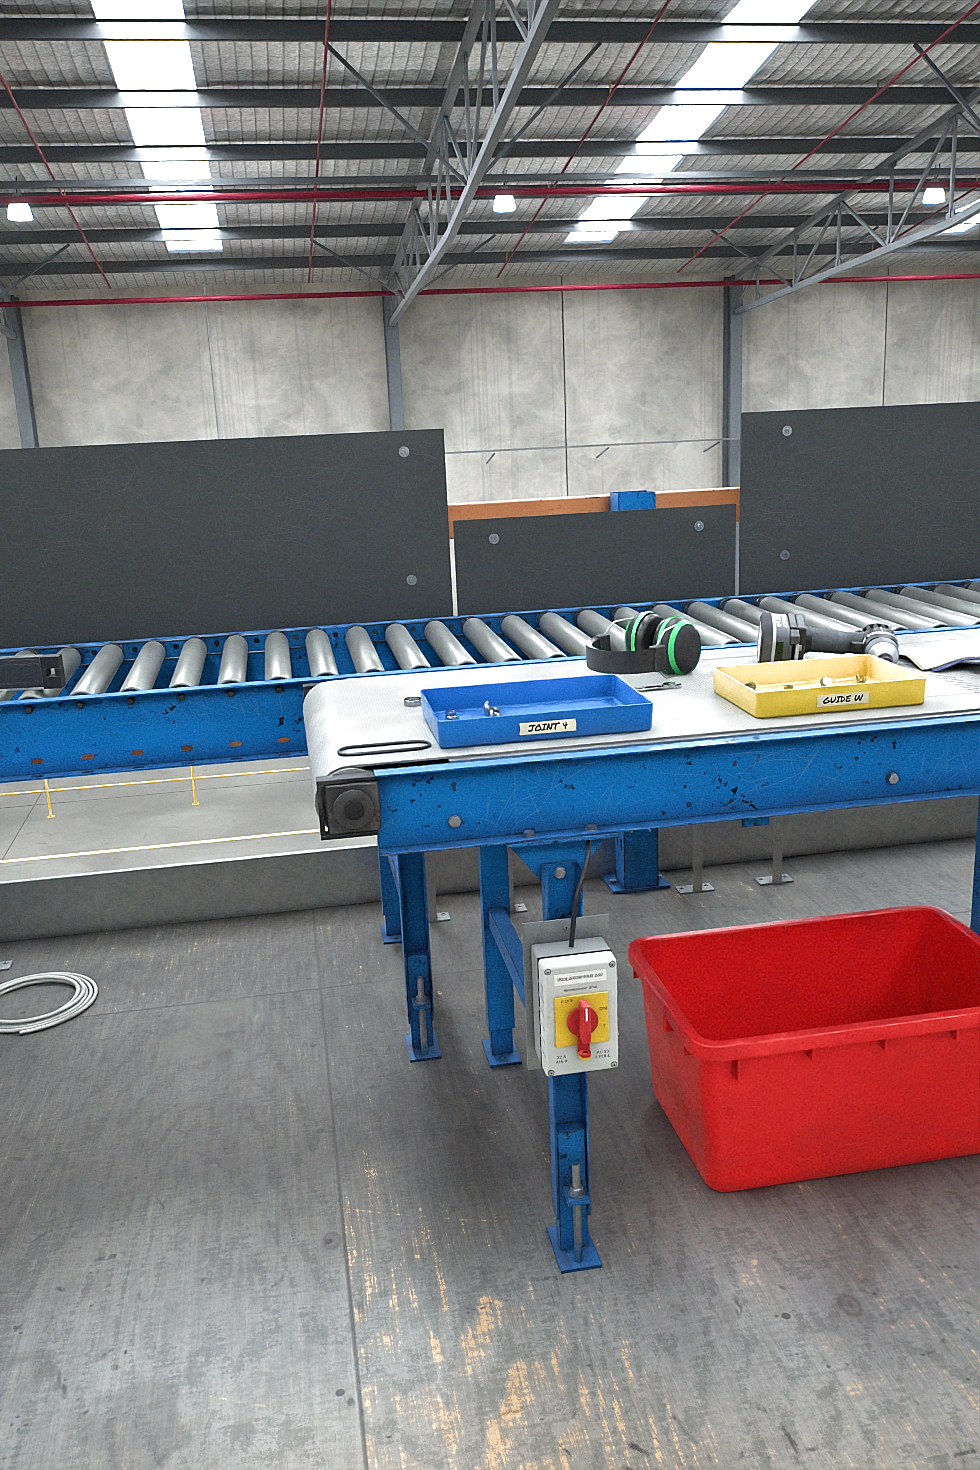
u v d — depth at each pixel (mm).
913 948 2264
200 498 2619
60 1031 2521
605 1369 1583
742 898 3032
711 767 1672
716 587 2881
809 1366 1574
